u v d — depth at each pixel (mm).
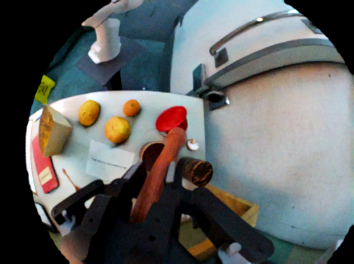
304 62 107
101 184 53
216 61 279
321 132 130
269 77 224
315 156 150
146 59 852
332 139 102
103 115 214
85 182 185
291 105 193
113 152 242
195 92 378
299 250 105
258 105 281
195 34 353
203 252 123
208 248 128
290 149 214
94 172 206
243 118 337
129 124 264
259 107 279
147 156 208
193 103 379
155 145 217
